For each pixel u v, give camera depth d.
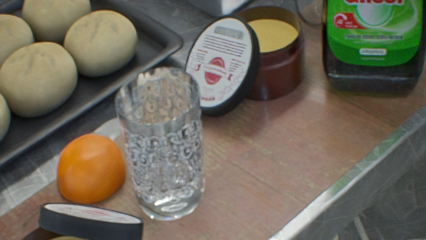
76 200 0.756
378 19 0.780
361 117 0.801
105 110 0.861
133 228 0.660
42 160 0.813
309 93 0.839
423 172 1.301
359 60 0.808
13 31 0.917
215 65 0.824
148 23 0.937
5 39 0.909
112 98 0.876
